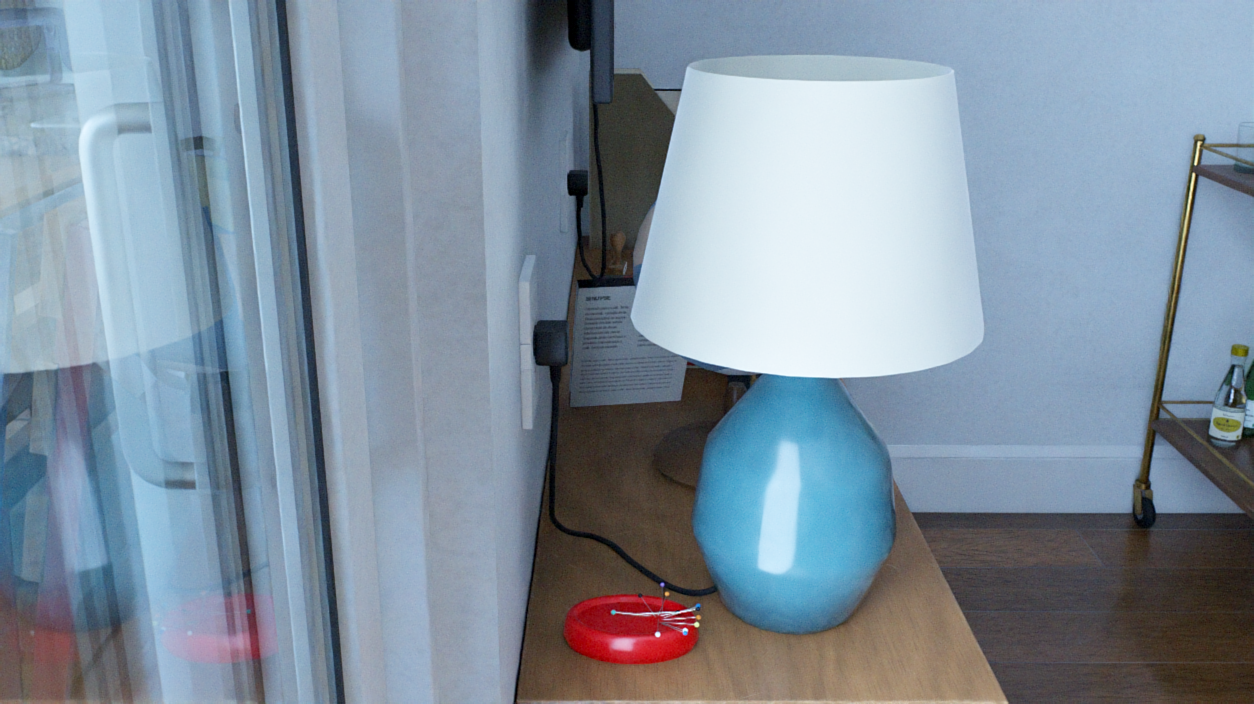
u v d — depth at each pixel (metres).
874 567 0.926
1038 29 2.284
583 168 2.370
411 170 0.662
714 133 0.810
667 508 1.162
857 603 0.954
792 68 0.953
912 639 0.946
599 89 0.957
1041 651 2.097
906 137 0.785
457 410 0.710
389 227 0.652
